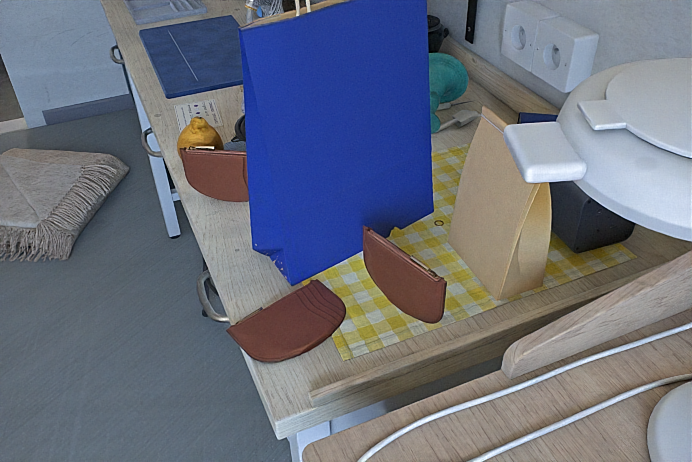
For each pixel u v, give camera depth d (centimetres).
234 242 86.9
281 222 74.8
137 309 199.6
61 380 178.7
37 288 208.3
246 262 83.6
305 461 53.2
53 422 167.9
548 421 55.5
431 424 55.6
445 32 122.5
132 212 239.4
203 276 94.2
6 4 260.5
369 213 82.9
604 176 29.0
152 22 151.8
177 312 198.1
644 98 31.2
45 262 218.3
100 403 172.3
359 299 77.6
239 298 78.4
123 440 163.1
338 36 69.5
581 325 58.5
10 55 271.7
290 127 70.2
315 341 71.2
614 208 29.2
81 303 202.3
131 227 232.3
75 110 294.5
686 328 62.5
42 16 268.2
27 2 263.1
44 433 165.4
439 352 69.1
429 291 69.3
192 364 181.9
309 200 75.9
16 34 268.1
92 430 165.7
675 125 29.1
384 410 76.5
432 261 82.6
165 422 167.0
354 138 76.3
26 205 227.3
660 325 63.7
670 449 51.0
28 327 194.8
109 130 288.4
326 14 67.6
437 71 110.0
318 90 70.5
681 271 60.3
